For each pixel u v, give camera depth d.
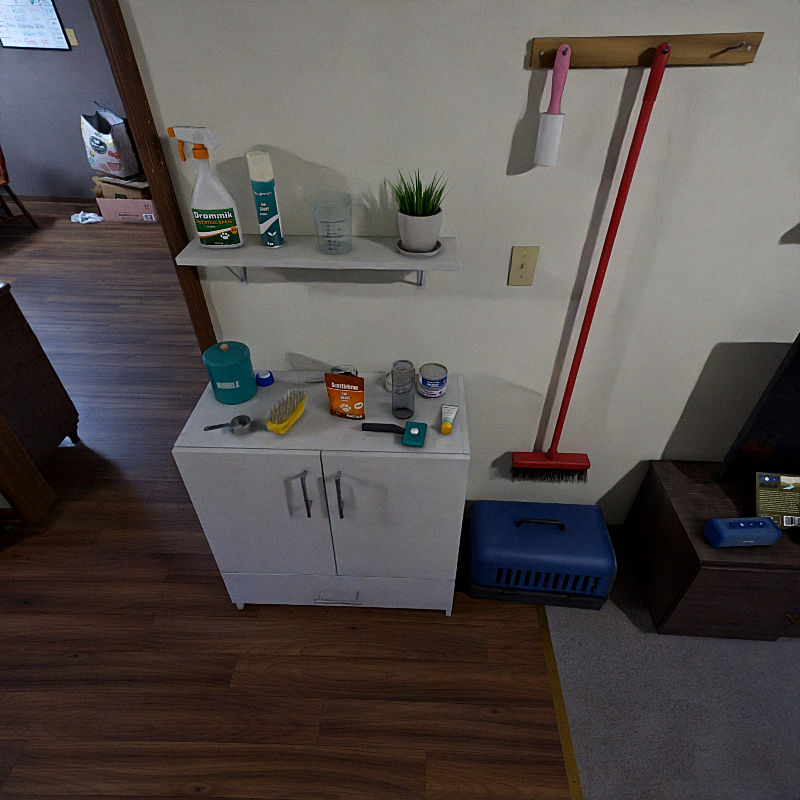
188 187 1.300
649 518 1.836
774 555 1.515
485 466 1.911
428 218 1.186
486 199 1.288
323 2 1.056
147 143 1.224
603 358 1.581
